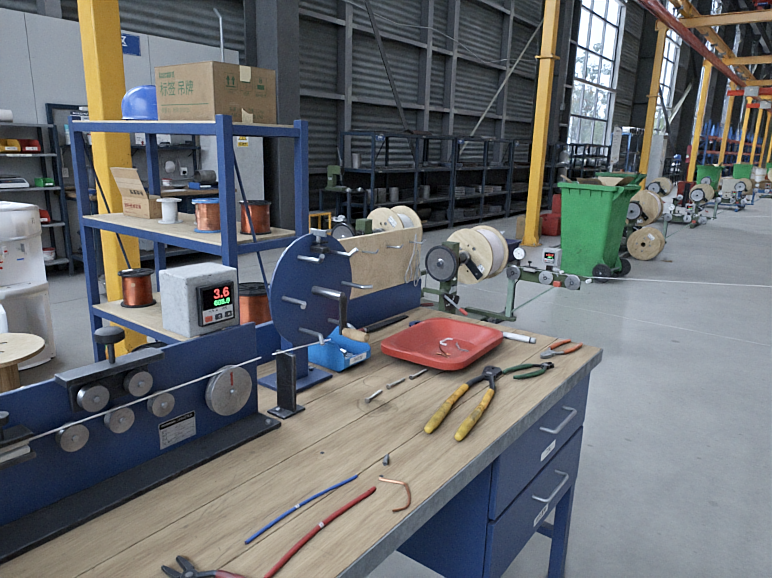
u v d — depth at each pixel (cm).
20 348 221.1
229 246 198.8
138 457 93.5
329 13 834.6
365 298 169.2
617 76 1904.9
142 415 92.7
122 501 85.0
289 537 79.3
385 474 95.2
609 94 1922.5
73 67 551.2
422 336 158.4
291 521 82.7
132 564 73.4
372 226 448.8
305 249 117.5
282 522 82.4
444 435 108.6
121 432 87.0
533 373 137.1
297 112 717.2
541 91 754.6
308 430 108.9
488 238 400.1
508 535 124.5
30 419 78.7
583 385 152.2
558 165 1286.6
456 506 121.0
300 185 221.8
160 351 90.0
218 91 197.4
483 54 1213.1
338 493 89.6
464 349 152.4
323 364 139.2
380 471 96.0
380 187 871.7
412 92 1031.5
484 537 118.0
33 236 319.5
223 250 200.5
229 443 101.4
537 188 782.8
